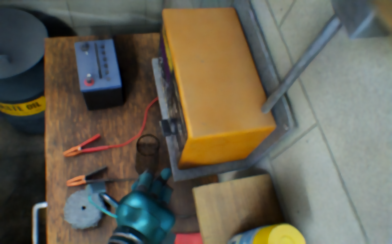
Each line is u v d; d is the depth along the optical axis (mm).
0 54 1292
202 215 606
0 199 1611
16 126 1733
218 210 617
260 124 575
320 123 483
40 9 1543
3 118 1804
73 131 1038
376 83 370
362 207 417
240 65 630
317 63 472
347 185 441
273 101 545
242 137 589
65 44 1186
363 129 398
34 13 1558
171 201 997
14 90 1367
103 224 927
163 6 1711
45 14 1579
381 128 371
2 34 1336
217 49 637
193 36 640
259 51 625
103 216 937
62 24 1666
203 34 648
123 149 1044
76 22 1675
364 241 421
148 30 1861
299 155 553
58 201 931
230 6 779
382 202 383
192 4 1124
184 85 581
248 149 680
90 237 905
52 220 905
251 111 584
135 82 1171
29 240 1553
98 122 1070
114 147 1041
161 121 662
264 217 629
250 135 589
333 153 462
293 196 591
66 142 1017
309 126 513
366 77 383
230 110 576
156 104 1146
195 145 570
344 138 435
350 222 444
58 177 962
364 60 383
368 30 317
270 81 595
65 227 903
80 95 1102
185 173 721
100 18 1687
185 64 604
